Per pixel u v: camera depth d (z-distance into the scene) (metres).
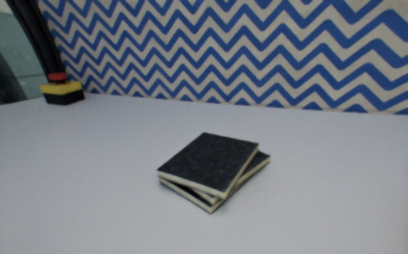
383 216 0.265
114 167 0.372
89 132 0.499
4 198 0.327
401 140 0.408
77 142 0.459
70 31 0.713
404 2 0.441
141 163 0.378
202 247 0.233
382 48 0.468
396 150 0.381
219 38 0.563
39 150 0.438
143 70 0.677
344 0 0.458
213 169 0.288
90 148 0.434
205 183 0.264
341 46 0.485
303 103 0.554
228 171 0.283
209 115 0.557
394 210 0.273
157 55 0.641
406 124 0.461
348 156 0.369
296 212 0.269
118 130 0.502
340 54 0.491
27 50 1.116
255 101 0.593
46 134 0.500
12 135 0.503
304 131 0.454
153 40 0.627
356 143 0.404
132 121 0.545
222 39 0.561
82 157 0.406
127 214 0.279
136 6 0.607
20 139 0.484
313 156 0.373
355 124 0.471
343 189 0.301
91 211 0.288
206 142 0.353
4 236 0.272
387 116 0.498
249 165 0.314
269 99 0.579
